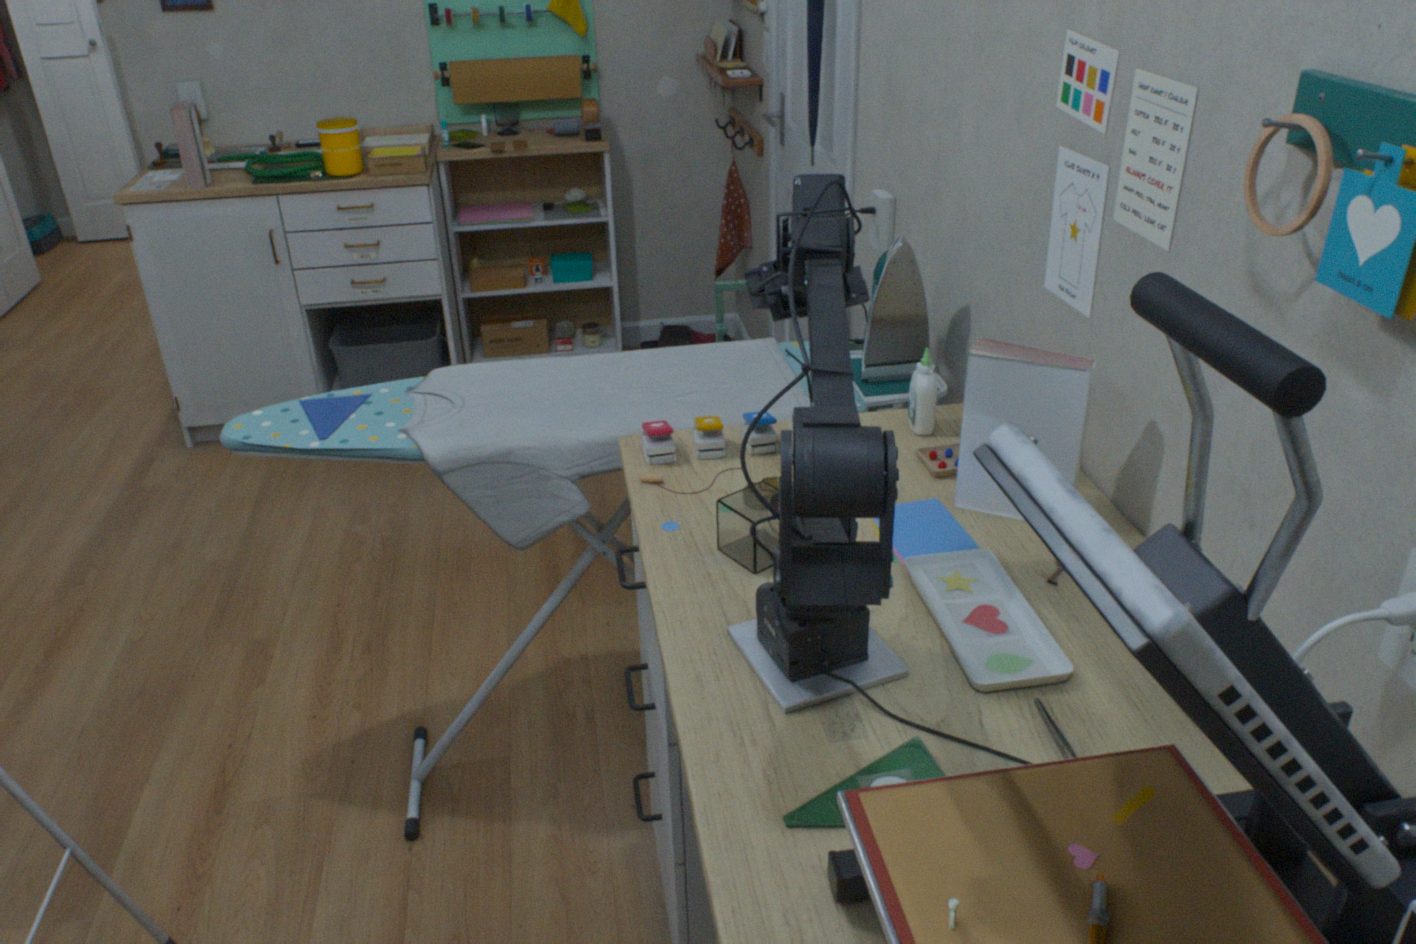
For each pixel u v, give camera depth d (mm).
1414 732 1021
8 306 4905
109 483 3515
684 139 4082
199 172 3308
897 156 2302
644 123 4031
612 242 3941
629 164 4091
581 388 1994
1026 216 1723
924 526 1487
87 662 2719
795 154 3198
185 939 2007
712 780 1089
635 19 3862
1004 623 1293
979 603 1328
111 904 2079
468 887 2094
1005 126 1767
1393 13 962
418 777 2309
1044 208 1660
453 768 2371
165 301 3466
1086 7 1479
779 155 3404
